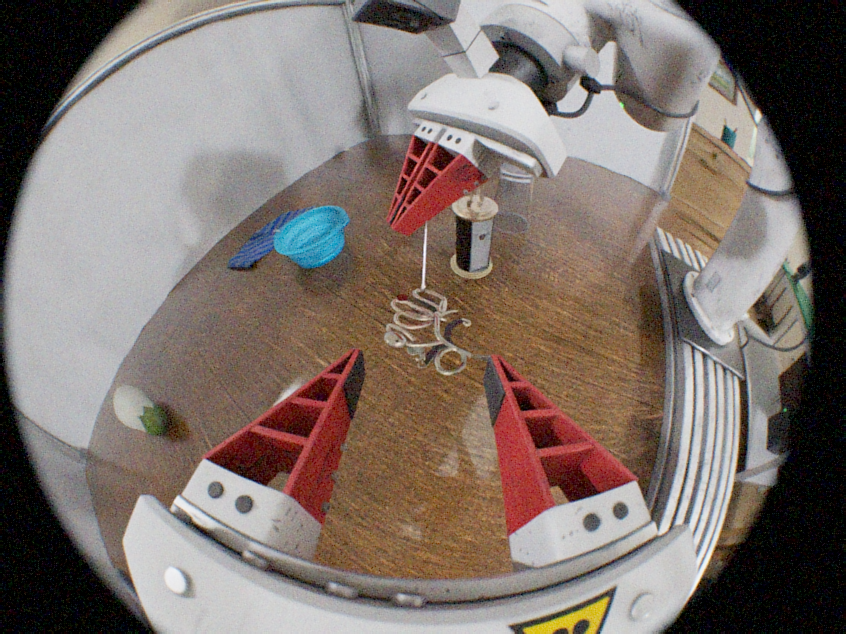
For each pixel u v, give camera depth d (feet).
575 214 1.210
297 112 1.827
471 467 0.599
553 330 0.809
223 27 0.611
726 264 0.338
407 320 0.938
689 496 0.219
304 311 1.052
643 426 0.515
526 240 1.115
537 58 0.242
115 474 0.516
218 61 0.854
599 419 0.586
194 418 0.783
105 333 0.919
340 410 0.233
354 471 0.635
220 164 1.470
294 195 1.953
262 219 1.790
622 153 1.419
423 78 1.947
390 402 0.758
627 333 0.728
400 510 0.550
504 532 0.461
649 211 1.187
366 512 0.554
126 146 0.630
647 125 0.289
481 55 0.254
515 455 0.181
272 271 1.286
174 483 0.580
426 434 0.680
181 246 1.457
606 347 0.721
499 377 0.258
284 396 0.815
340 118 2.308
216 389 0.866
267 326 1.037
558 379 0.701
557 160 0.281
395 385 0.790
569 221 1.174
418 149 0.486
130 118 0.526
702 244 1.649
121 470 0.550
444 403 0.730
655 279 0.840
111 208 0.742
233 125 1.397
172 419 0.782
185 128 1.019
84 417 0.632
